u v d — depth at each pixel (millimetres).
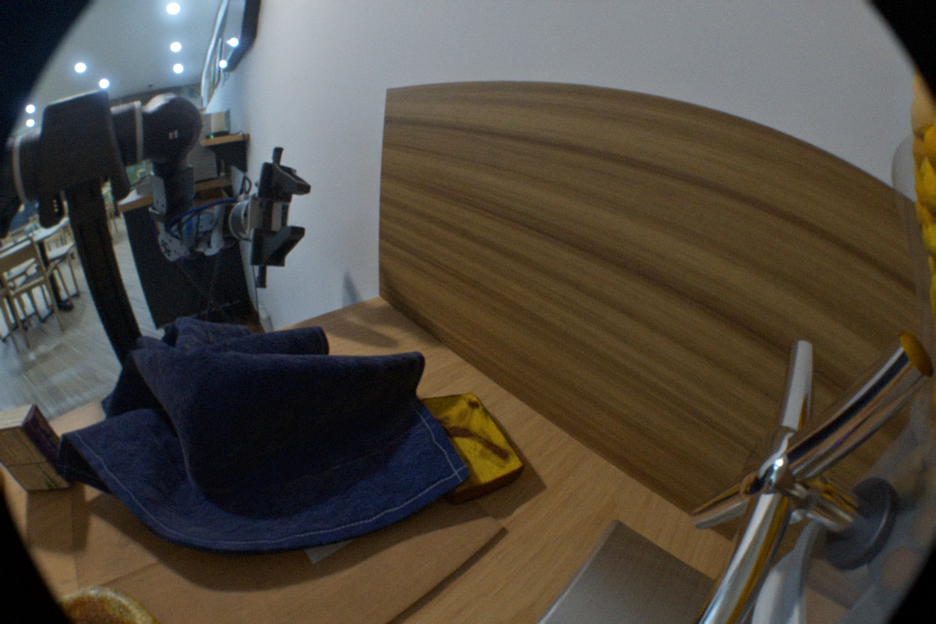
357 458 214
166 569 107
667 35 134
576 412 260
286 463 197
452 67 255
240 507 160
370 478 200
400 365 244
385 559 162
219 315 1723
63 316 1360
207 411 153
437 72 269
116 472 113
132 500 109
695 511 74
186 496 151
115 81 2155
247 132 934
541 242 235
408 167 312
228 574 124
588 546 186
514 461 223
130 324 347
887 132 64
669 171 157
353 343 343
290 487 185
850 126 82
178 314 1496
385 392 246
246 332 292
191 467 148
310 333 282
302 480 191
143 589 88
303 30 441
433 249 324
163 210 375
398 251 369
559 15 173
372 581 149
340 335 351
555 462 248
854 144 84
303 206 620
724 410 171
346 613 129
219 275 1628
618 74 168
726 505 59
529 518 204
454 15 229
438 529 186
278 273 957
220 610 104
